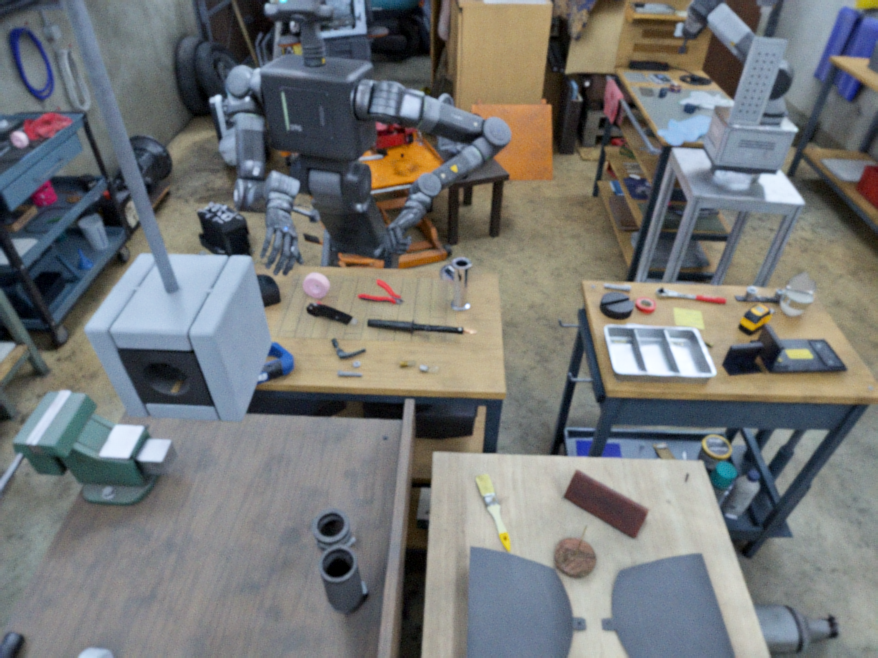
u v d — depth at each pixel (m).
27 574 1.838
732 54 4.147
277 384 1.346
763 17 5.149
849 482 2.141
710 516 1.187
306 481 1.120
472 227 3.518
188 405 0.503
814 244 3.429
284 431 1.213
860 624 1.736
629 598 1.036
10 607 1.753
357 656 0.878
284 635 0.900
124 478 1.063
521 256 3.284
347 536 1.017
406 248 1.471
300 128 1.631
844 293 3.056
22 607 0.919
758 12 3.947
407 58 6.000
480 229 3.501
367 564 0.993
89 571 0.971
